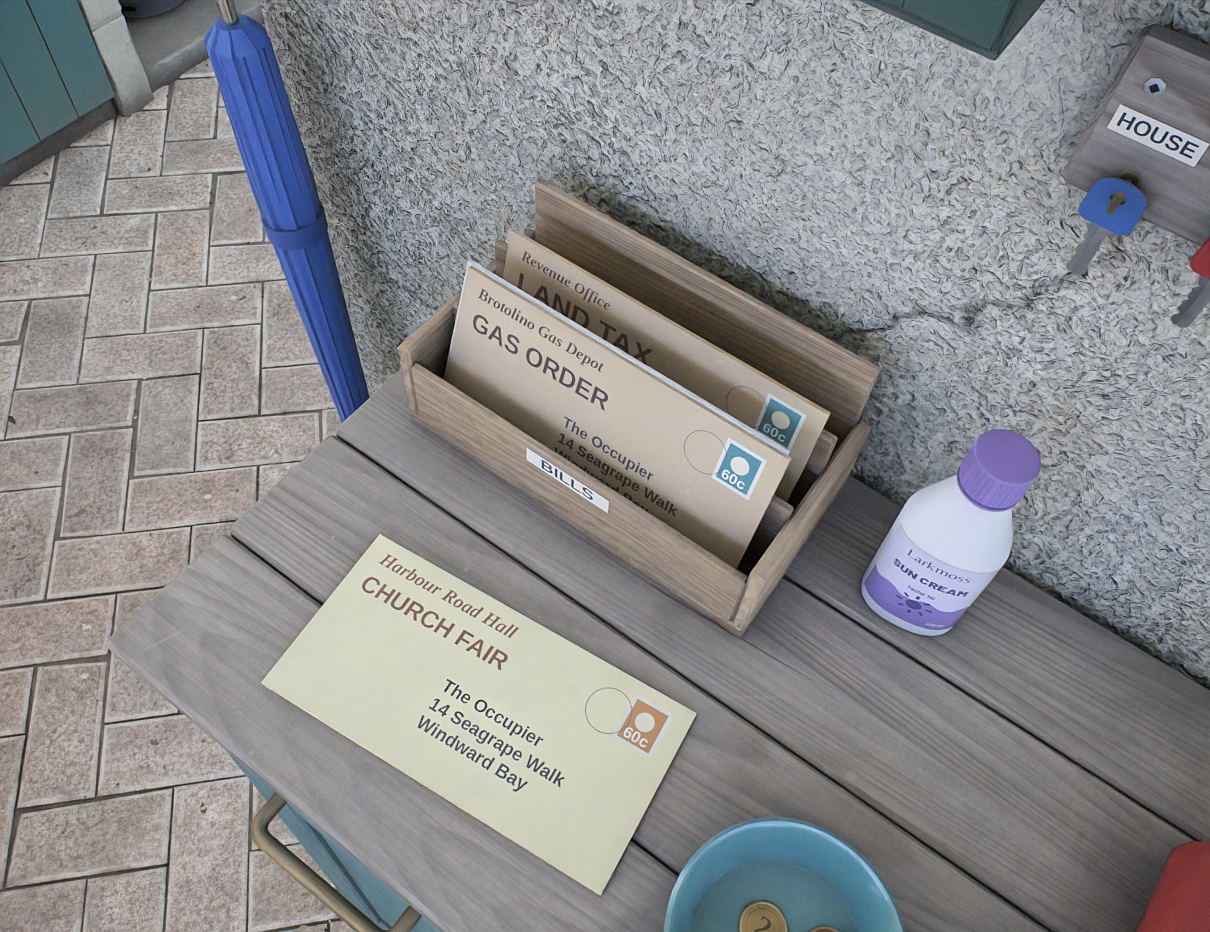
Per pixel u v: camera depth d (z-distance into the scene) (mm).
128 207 1942
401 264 859
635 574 621
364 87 721
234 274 1867
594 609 608
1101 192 411
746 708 579
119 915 1274
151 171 2000
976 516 516
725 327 613
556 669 581
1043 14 411
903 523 550
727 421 546
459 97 664
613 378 573
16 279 1826
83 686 1431
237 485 1624
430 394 628
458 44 629
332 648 579
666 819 542
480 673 577
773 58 501
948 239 510
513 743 556
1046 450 569
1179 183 403
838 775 562
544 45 587
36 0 1794
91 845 1317
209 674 569
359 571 606
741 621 584
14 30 1789
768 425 574
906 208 512
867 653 602
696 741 566
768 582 563
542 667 581
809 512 566
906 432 626
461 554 620
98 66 1962
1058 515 596
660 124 575
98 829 1328
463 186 729
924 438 620
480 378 627
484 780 544
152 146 2038
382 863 521
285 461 1659
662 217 626
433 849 526
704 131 559
